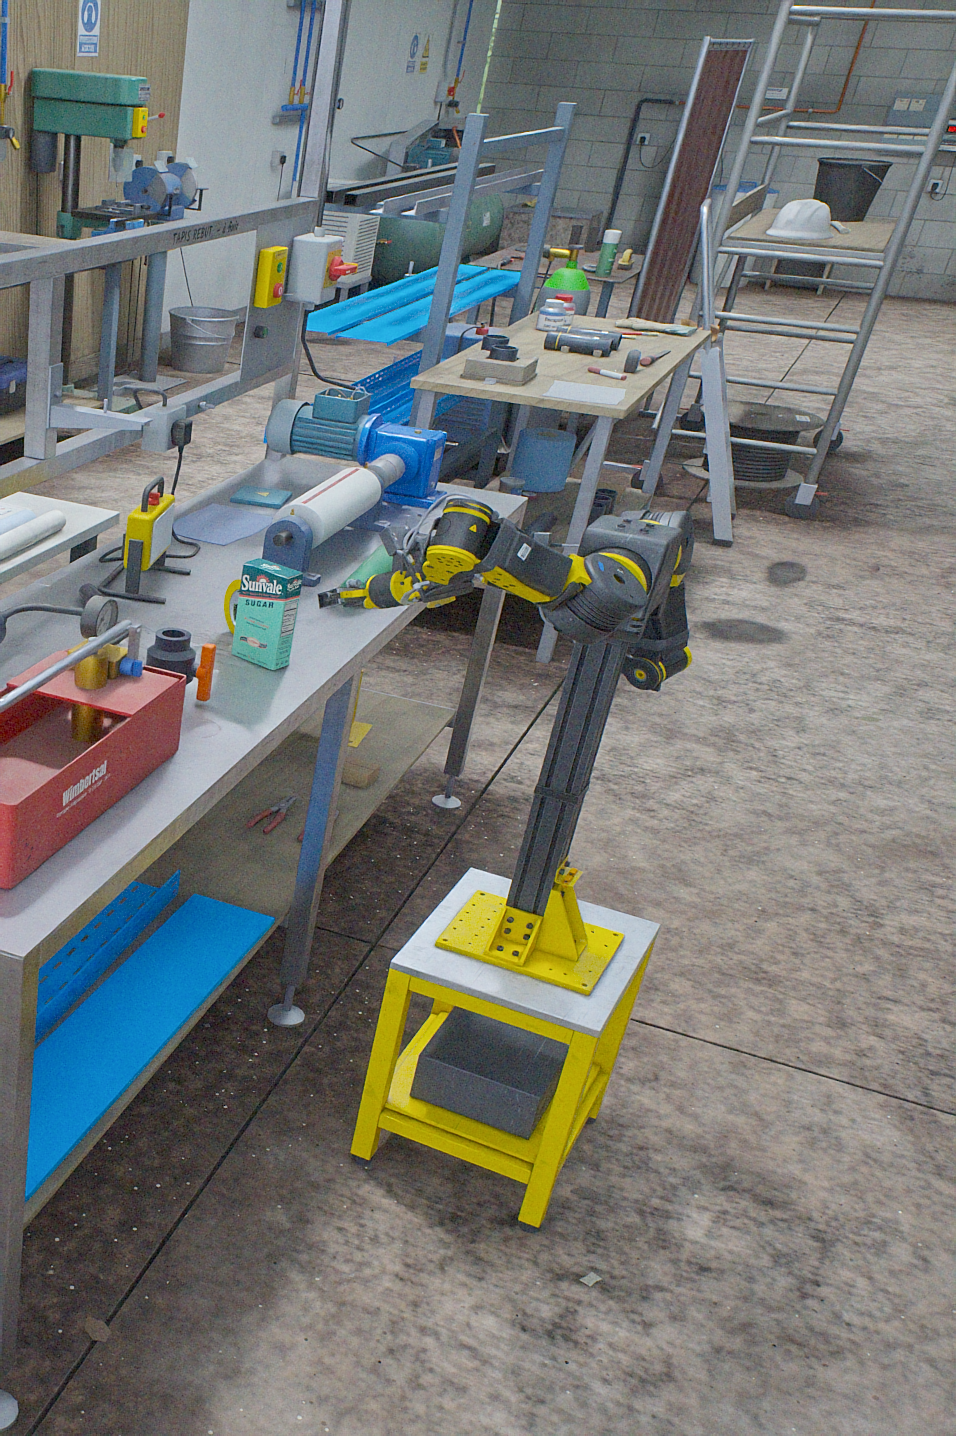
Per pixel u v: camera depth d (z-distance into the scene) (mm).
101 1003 2457
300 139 9372
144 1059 2333
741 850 3668
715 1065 2889
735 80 6923
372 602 2156
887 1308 2367
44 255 2320
